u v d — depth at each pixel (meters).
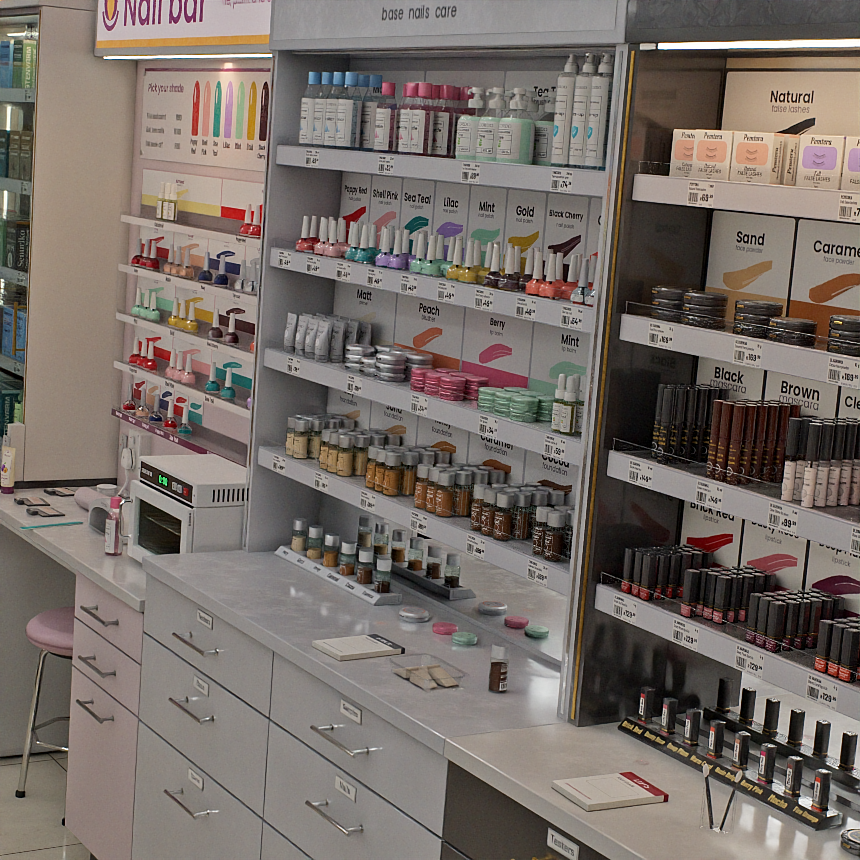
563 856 2.545
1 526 4.885
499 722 2.891
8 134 5.229
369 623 3.432
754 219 2.767
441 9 3.193
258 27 3.960
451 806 2.801
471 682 3.099
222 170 4.436
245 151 4.320
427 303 3.602
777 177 2.529
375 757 3.005
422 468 3.351
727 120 2.817
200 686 3.611
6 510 4.641
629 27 2.733
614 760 2.749
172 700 3.650
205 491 3.917
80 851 4.422
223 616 3.489
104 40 4.752
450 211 3.522
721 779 2.683
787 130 2.701
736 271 2.805
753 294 2.772
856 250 2.583
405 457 3.478
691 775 2.707
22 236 5.175
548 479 3.252
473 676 3.135
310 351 3.736
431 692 3.024
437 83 3.555
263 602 3.528
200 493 3.911
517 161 3.091
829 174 2.419
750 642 2.575
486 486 3.195
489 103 3.162
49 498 4.830
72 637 4.527
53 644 4.528
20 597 4.949
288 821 3.287
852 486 2.519
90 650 4.145
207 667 3.584
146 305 4.784
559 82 2.947
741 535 2.806
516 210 3.325
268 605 3.508
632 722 2.886
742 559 2.805
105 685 4.067
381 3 3.376
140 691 3.889
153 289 4.821
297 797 3.254
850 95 2.587
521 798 2.614
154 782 3.830
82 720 4.199
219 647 3.533
